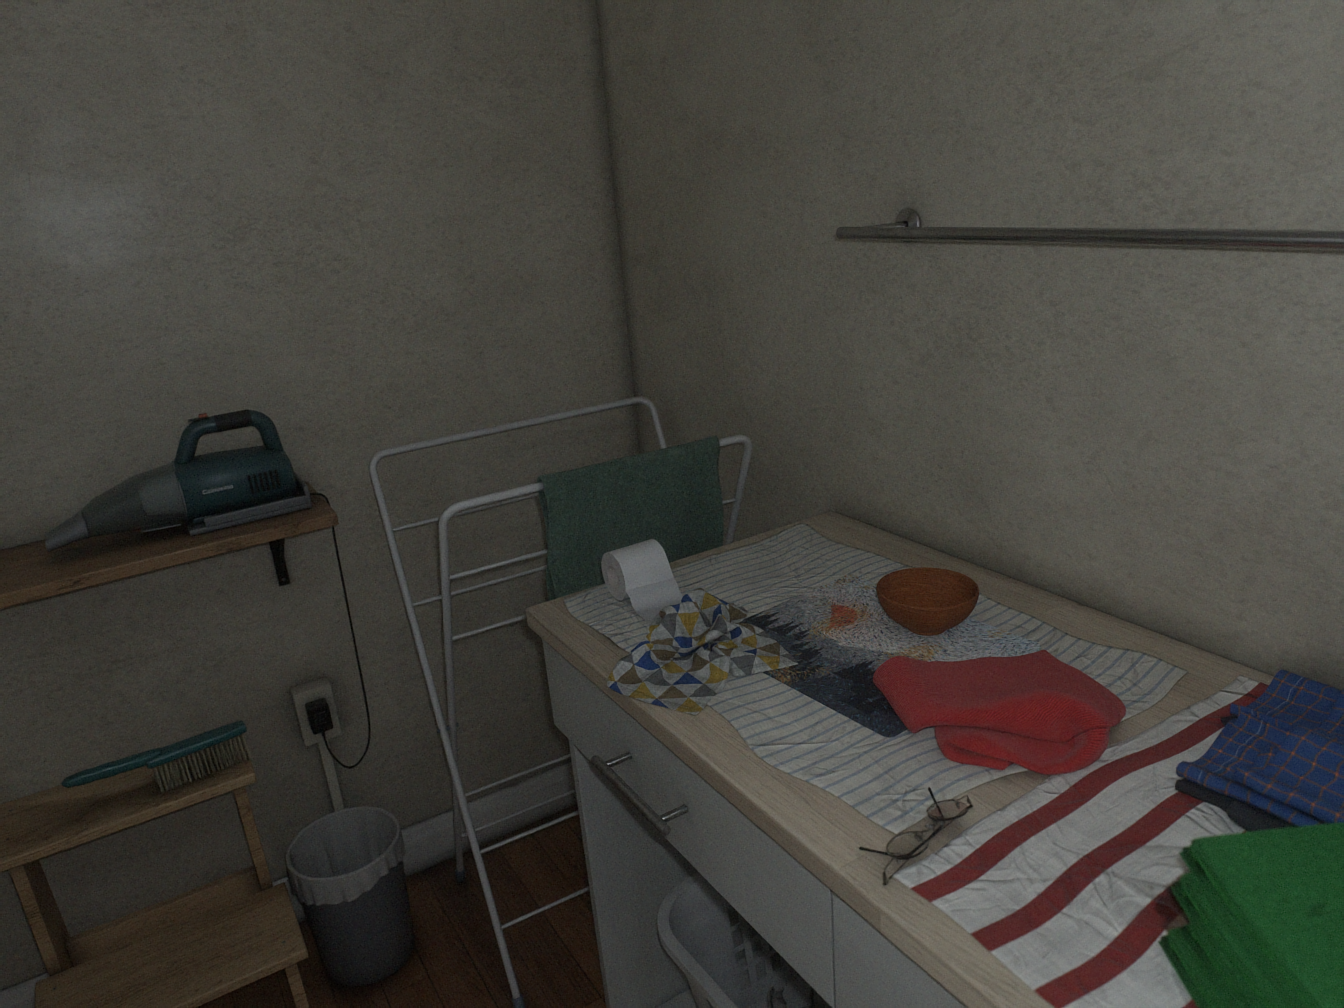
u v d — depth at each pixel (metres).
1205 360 0.976
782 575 1.338
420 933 1.893
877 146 1.296
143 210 1.521
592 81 1.863
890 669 0.982
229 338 1.634
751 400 1.704
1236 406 0.960
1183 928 0.643
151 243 1.538
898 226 1.264
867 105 1.293
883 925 0.737
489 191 1.810
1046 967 0.662
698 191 1.688
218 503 1.524
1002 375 1.208
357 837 1.871
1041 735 0.883
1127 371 1.056
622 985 1.551
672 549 1.565
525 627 2.083
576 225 1.919
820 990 0.881
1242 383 0.949
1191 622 1.062
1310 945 0.540
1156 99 0.953
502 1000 1.718
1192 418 1.004
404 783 2.018
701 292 1.759
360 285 1.727
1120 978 0.647
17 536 1.536
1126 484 1.091
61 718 1.636
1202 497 1.015
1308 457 0.911
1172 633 1.086
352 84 1.639
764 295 1.596
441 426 1.872
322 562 1.813
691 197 1.712
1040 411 1.171
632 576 1.272
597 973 1.760
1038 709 0.881
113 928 1.649
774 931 0.933
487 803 2.127
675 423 1.959
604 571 1.319
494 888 2.000
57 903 1.704
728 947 1.551
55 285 1.482
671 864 1.543
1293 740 0.820
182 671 1.724
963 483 1.311
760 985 1.595
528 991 1.733
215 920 1.621
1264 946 0.553
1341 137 0.822
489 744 2.105
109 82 1.456
